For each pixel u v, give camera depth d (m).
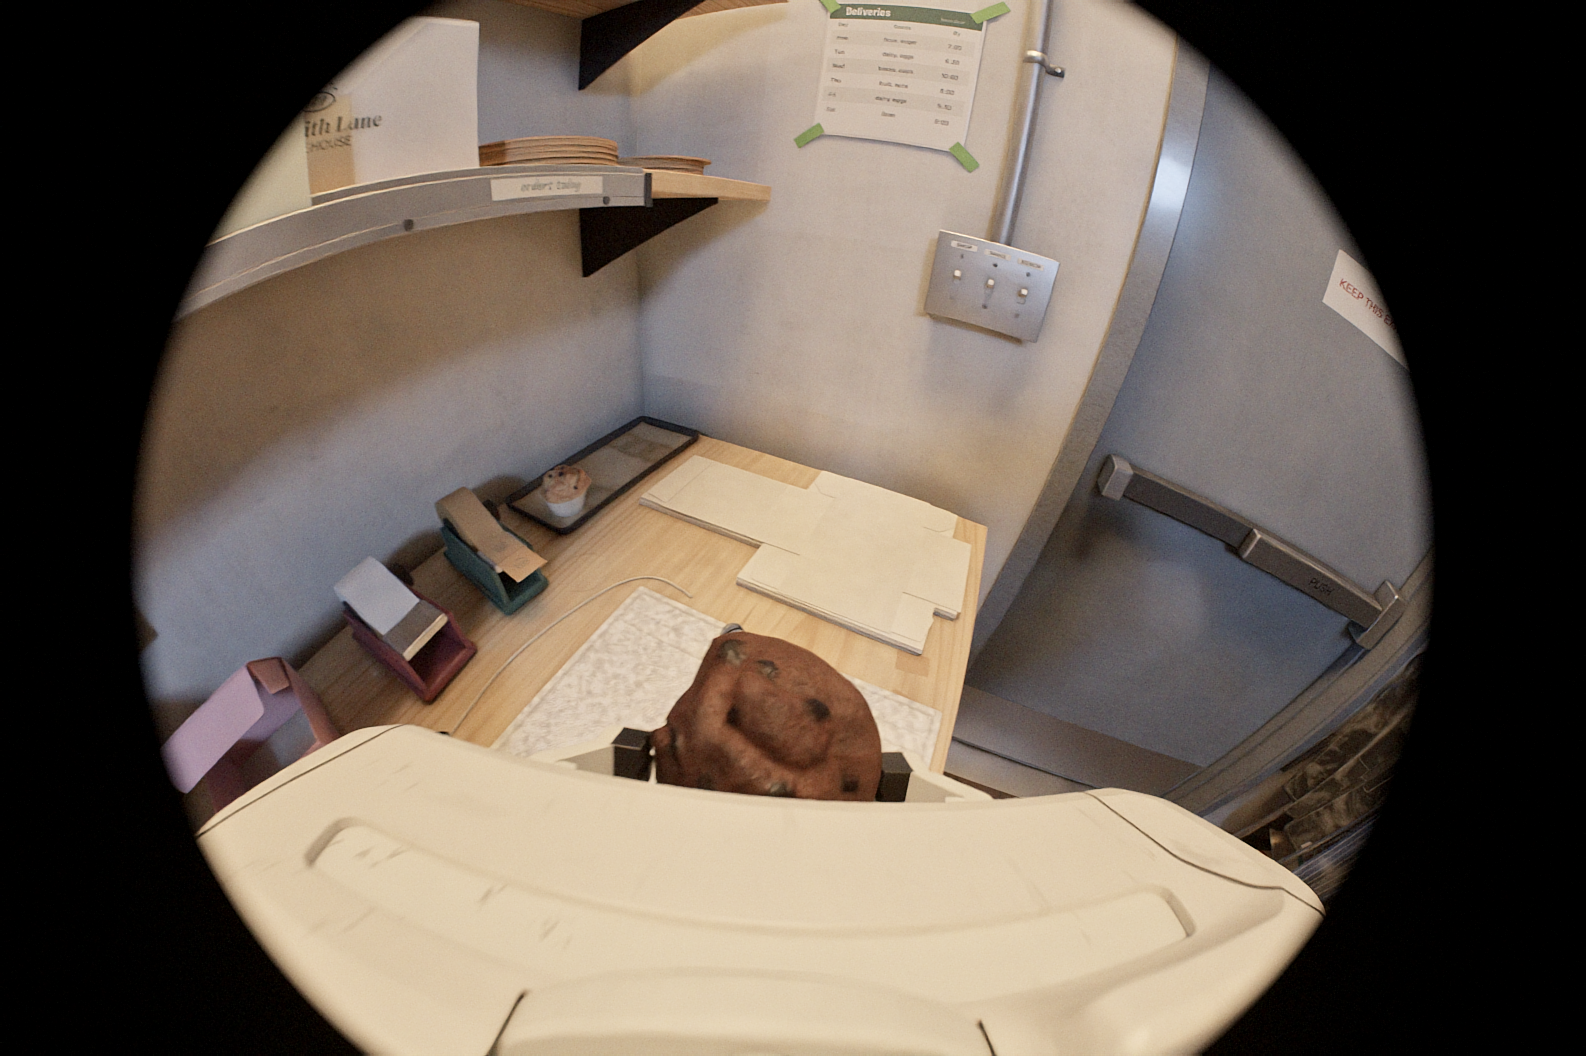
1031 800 0.087
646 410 0.953
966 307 0.541
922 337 0.631
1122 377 0.514
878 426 0.754
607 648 0.473
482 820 0.061
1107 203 0.398
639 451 0.796
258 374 0.260
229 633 0.284
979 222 0.494
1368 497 0.416
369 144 0.140
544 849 0.058
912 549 0.632
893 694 0.462
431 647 0.420
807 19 0.377
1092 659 0.943
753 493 0.702
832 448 0.819
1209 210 0.376
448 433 0.536
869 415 0.749
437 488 0.548
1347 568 0.497
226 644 0.281
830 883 0.061
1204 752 0.921
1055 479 0.650
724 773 0.110
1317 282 0.324
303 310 0.281
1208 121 0.290
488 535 0.473
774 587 0.553
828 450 0.825
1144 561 0.754
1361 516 0.439
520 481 0.700
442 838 0.053
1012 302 0.509
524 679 0.433
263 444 0.291
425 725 0.370
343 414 0.378
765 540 0.619
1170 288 0.481
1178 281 0.467
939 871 0.063
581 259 0.623
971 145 0.431
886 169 0.497
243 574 0.297
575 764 0.100
